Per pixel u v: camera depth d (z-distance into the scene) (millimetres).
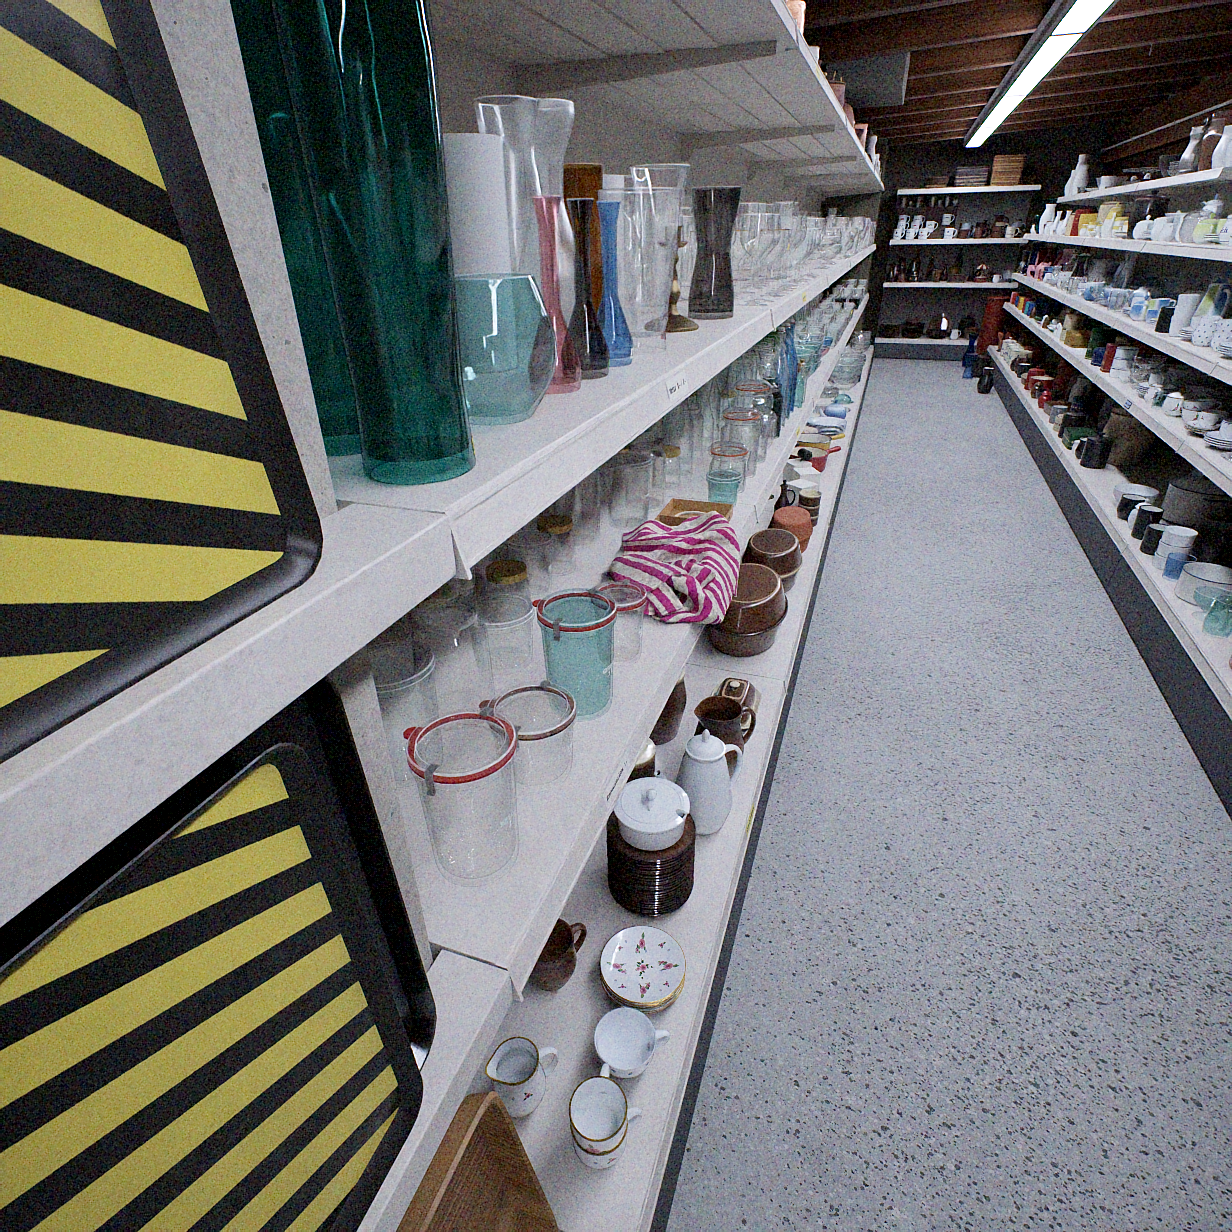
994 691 2169
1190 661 2025
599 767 904
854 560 3037
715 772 1386
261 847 397
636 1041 1078
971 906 1487
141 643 290
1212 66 4296
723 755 1386
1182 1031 1251
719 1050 1234
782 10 1178
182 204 299
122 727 259
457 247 822
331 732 460
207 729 295
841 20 2605
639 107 2025
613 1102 958
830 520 3191
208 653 300
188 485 310
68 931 302
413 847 792
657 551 1422
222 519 326
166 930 346
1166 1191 1046
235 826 379
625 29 1220
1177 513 2789
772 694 1896
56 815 242
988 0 2945
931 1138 1111
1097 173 6808
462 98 1336
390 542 405
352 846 500
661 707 1080
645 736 1015
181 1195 366
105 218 273
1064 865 1578
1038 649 2378
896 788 1802
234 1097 393
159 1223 355
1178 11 3267
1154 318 3093
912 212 7274
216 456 322
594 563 1461
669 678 1122
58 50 256
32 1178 297
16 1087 288
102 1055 321
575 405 718
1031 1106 1149
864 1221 1020
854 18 2593
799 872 1572
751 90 1778
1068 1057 1215
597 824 858
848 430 4345
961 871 1567
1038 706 2098
